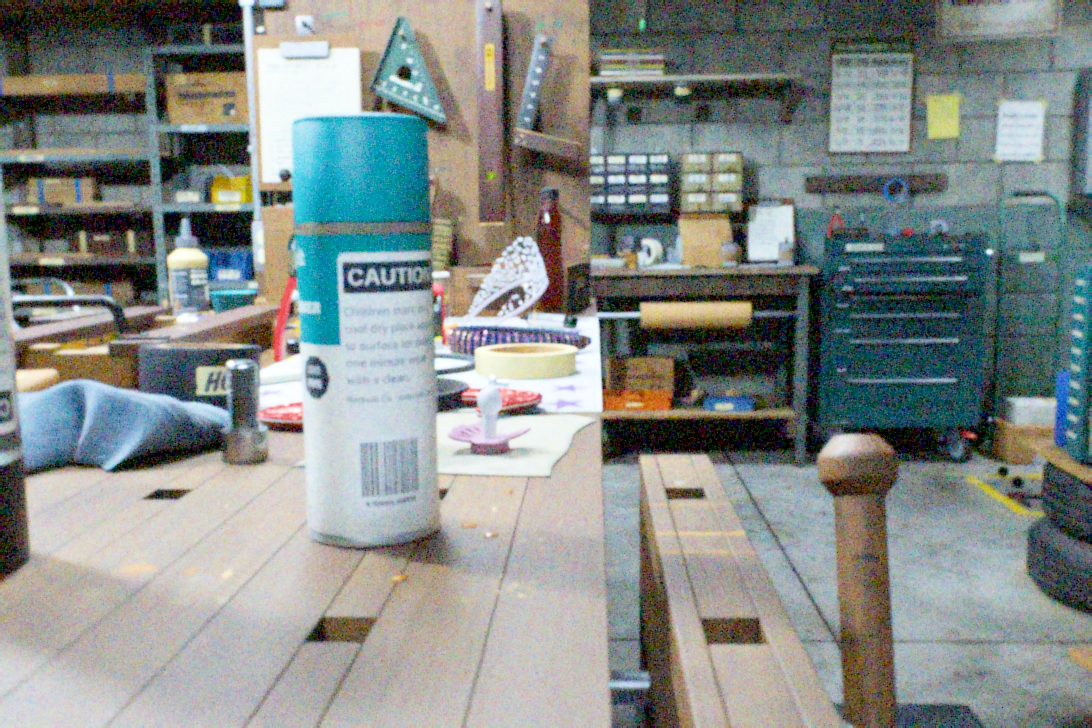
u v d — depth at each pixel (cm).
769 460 458.5
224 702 32.8
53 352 99.9
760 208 483.3
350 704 32.5
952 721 214.8
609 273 431.9
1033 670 239.5
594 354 121.9
